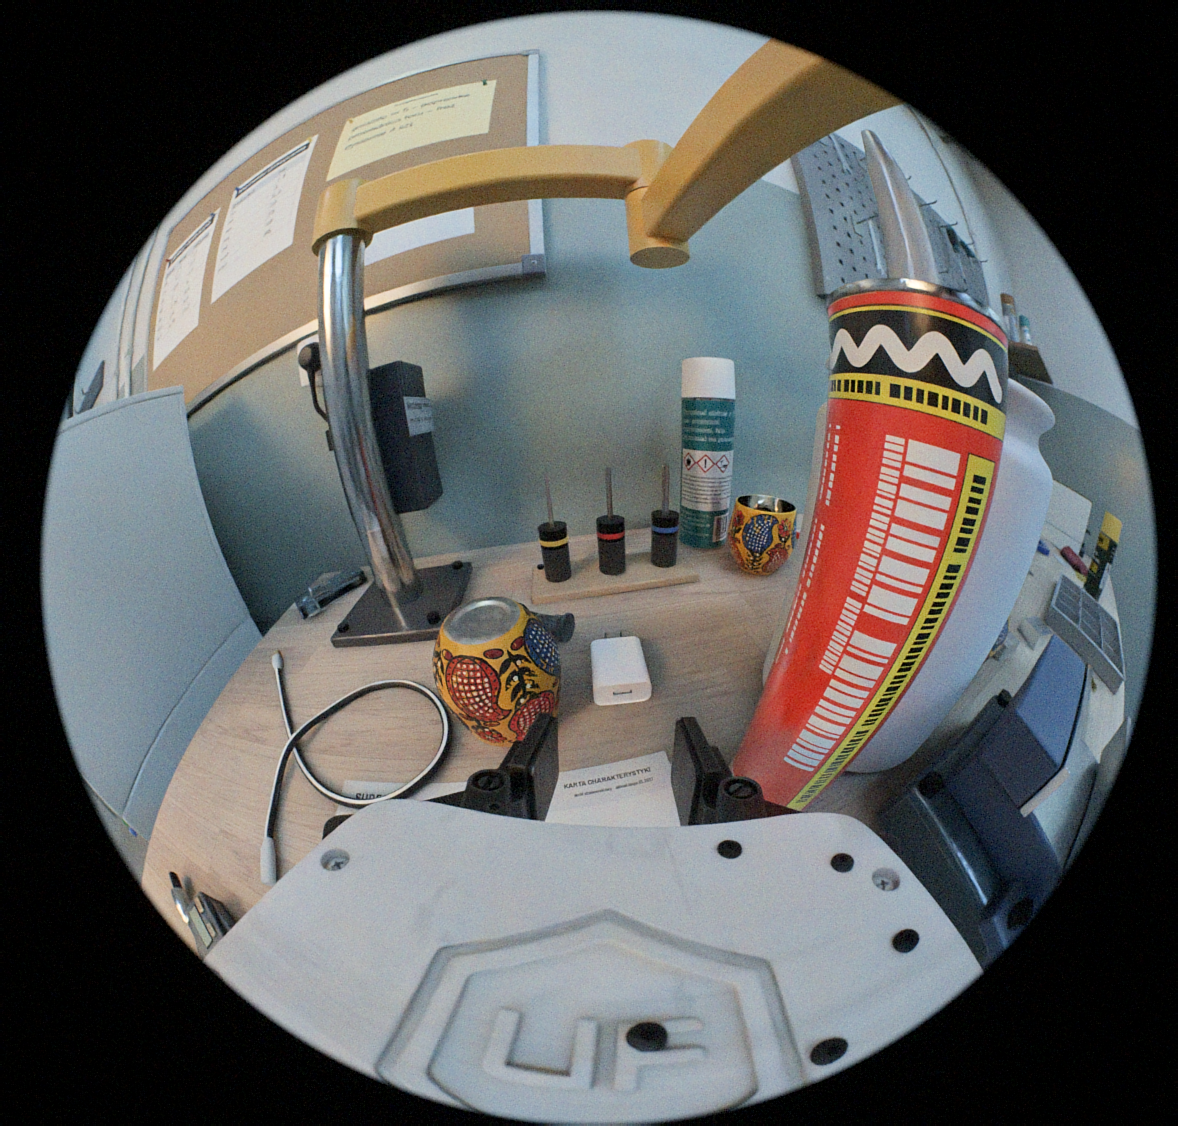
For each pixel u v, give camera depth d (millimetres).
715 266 321
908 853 72
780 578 338
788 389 424
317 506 388
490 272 283
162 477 153
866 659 63
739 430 448
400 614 294
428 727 194
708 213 135
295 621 307
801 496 521
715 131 55
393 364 236
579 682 231
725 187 100
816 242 280
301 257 189
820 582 73
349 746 170
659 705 208
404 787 142
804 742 85
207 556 253
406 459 283
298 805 119
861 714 69
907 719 104
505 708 158
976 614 72
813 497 141
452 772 164
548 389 385
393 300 273
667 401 415
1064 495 262
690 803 79
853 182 183
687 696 212
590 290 327
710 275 329
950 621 80
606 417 414
